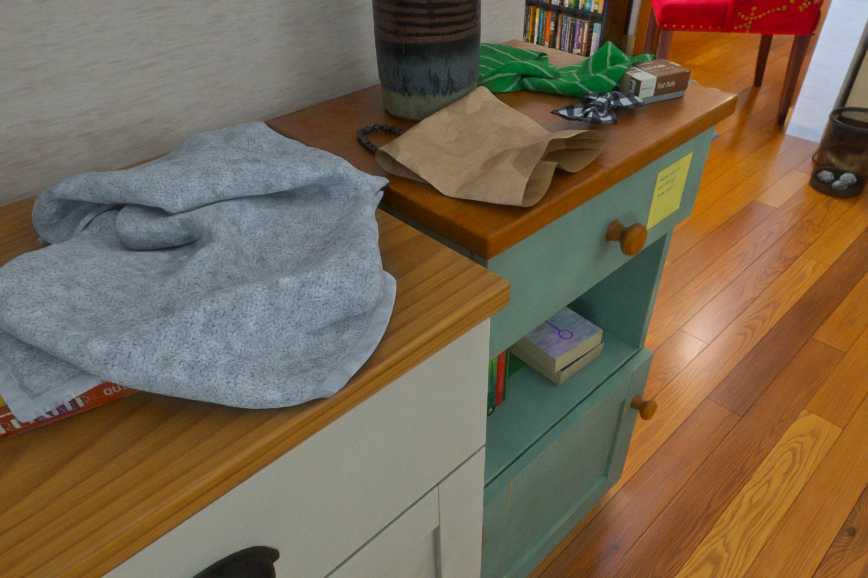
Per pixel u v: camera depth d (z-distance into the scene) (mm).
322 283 377
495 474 792
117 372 330
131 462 324
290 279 371
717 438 1315
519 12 928
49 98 555
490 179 528
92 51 562
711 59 3276
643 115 674
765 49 2841
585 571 1092
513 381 919
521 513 890
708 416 1363
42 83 546
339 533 452
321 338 390
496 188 518
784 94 2509
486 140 609
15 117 543
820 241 1895
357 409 399
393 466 463
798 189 2153
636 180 653
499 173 529
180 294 379
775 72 3093
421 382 439
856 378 1443
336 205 476
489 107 636
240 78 670
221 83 658
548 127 655
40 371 347
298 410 350
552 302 642
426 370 436
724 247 1882
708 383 1441
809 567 1090
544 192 535
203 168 446
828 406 1378
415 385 435
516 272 564
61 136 575
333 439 396
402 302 425
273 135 563
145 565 329
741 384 1436
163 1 584
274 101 710
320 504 418
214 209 429
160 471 319
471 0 607
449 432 501
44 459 327
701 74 3098
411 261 464
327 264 388
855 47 2219
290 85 715
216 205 435
